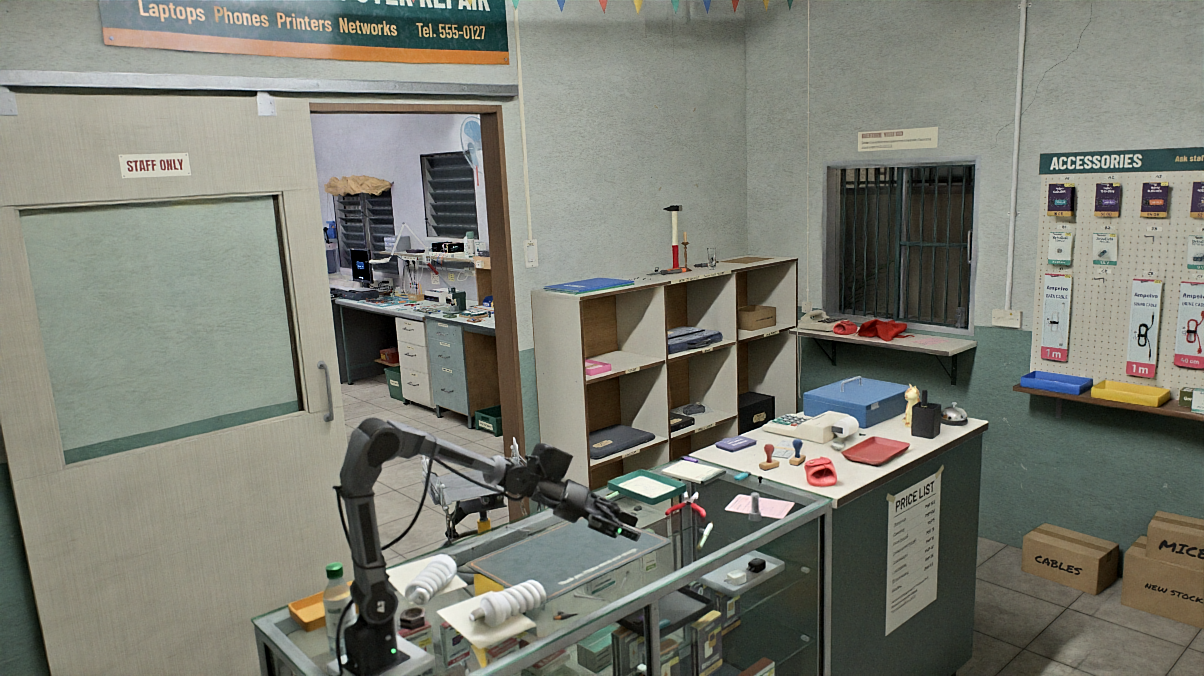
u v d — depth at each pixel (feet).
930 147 12.576
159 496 9.144
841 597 7.470
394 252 24.277
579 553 6.334
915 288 18.671
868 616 7.833
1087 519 11.817
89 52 8.357
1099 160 10.874
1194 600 10.322
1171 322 10.594
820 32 13.617
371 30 10.210
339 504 4.806
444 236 23.750
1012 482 12.524
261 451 9.820
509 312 12.122
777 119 14.509
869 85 13.143
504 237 11.899
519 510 12.818
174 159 8.834
